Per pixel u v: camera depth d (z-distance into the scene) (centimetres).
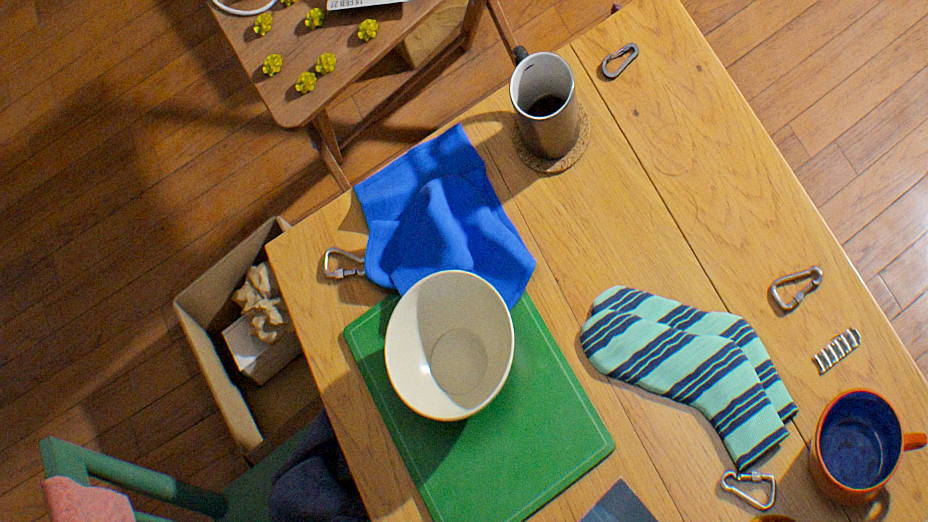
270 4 154.4
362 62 147.4
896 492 100.2
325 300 122.0
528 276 117.8
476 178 125.0
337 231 126.3
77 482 103.0
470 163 127.0
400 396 107.2
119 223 216.9
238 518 137.4
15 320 208.4
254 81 148.7
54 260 214.6
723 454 105.9
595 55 132.8
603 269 118.7
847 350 108.7
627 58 131.8
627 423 109.4
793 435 105.5
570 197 123.8
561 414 110.4
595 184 124.1
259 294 185.0
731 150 123.3
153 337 202.3
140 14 244.7
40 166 227.5
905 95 202.8
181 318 178.0
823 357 108.8
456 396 112.0
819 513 100.8
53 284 211.6
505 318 111.5
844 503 99.0
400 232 123.2
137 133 227.8
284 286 123.6
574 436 109.0
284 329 183.2
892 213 191.2
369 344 117.8
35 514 185.5
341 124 220.7
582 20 224.0
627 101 128.9
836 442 103.6
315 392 191.7
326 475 132.7
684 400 109.1
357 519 128.3
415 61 223.4
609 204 122.6
